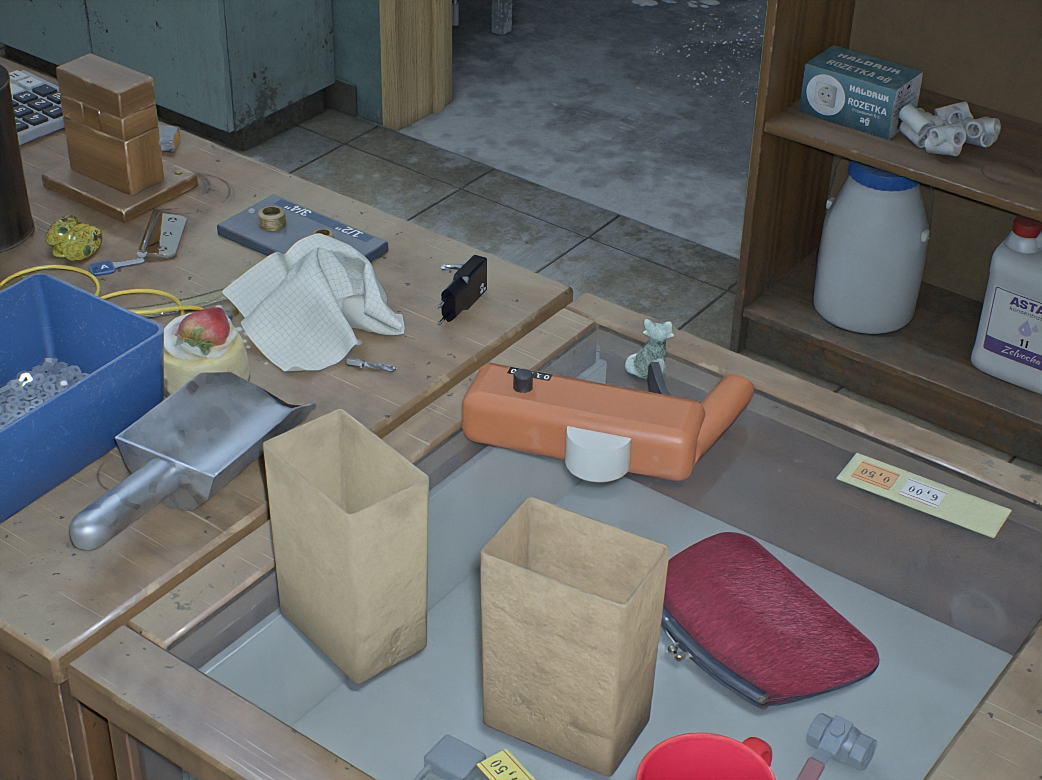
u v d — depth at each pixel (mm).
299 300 1453
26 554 1244
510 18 4304
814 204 3174
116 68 1640
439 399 1415
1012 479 1342
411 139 3824
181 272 1573
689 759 1015
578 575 1089
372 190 3625
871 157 2770
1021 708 1137
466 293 1513
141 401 1350
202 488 1259
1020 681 1158
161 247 1598
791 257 3177
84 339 1408
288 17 3687
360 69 3836
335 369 1448
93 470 1328
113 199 1655
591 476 1317
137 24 3687
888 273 2937
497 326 1509
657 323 1441
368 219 1661
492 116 3928
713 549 1251
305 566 1137
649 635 1058
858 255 2929
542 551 1095
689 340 1496
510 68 4147
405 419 1411
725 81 4111
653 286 3328
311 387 1426
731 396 1369
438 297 1546
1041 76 2843
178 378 1389
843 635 1179
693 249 3448
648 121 3923
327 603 1132
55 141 1784
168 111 3859
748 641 1170
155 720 1112
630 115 3947
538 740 1097
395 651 1154
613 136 3857
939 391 2901
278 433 1316
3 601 1203
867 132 2835
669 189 3655
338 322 1440
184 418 1341
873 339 3004
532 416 1333
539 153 3781
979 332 2901
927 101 2944
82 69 1637
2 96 1524
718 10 4471
